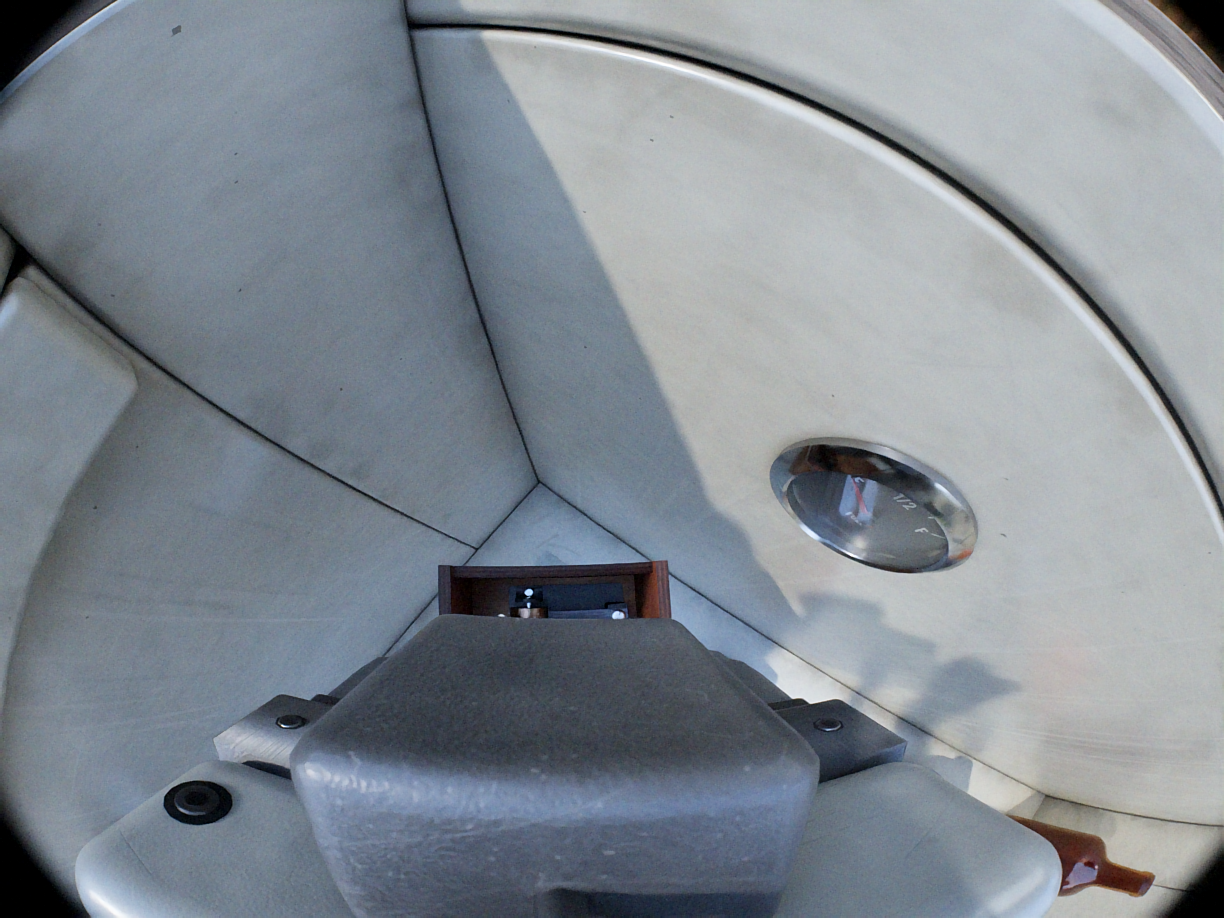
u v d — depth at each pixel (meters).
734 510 0.167
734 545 0.203
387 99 0.063
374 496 0.177
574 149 0.067
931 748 0.324
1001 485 0.067
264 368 0.088
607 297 0.104
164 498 0.074
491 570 0.116
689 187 0.062
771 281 0.070
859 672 0.271
